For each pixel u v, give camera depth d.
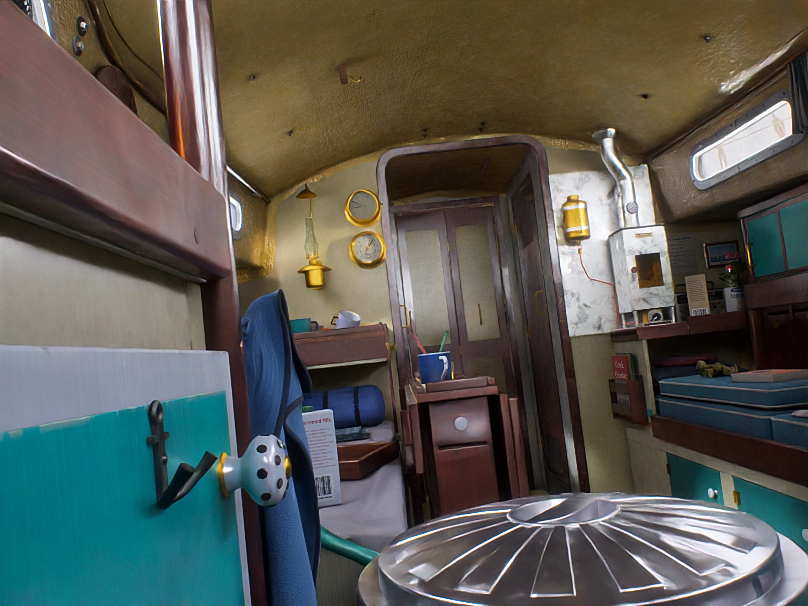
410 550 0.798
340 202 2.991
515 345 3.860
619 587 0.622
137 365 0.266
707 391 2.195
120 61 1.564
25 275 0.227
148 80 1.714
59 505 0.193
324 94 2.280
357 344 2.606
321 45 1.954
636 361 2.712
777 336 2.459
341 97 2.355
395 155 3.007
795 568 0.701
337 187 2.996
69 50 1.369
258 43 1.813
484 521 0.832
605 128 2.846
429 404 1.471
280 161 2.685
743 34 1.981
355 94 2.372
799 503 1.677
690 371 2.654
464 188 3.920
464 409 1.471
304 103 2.287
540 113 2.798
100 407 0.229
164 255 0.318
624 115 2.688
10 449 0.172
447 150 3.018
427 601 0.672
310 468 0.500
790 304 2.342
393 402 2.591
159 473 0.268
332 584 1.006
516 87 2.547
